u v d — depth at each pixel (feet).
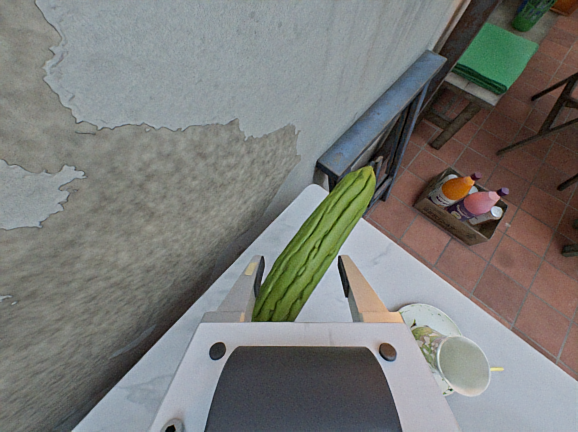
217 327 0.291
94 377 1.028
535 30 3.399
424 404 0.211
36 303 0.526
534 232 3.712
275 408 0.165
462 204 3.236
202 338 0.277
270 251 1.133
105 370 1.073
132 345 1.132
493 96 2.889
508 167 4.185
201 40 0.432
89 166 0.421
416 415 0.203
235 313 0.365
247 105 0.651
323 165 1.536
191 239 0.902
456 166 4.194
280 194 1.416
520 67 2.843
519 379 0.932
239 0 0.439
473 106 3.354
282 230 1.175
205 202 0.808
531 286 3.394
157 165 0.540
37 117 0.323
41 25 0.273
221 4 0.418
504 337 0.990
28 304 0.511
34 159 0.351
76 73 0.325
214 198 0.838
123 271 0.699
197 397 0.220
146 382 0.929
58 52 0.299
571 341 3.122
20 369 0.625
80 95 0.345
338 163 1.536
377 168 2.363
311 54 0.731
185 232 0.833
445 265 3.512
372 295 0.408
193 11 0.390
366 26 0.892
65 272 0.533
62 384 0.850
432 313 0.997
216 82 0.519
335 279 1.082
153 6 0.344
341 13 0.715
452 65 2.194
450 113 4.680
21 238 0.410
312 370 0.190
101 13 0.306
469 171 4.153
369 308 0.380
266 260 1.116
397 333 0.278
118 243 0.606
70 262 0.526
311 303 1.042
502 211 3.295
